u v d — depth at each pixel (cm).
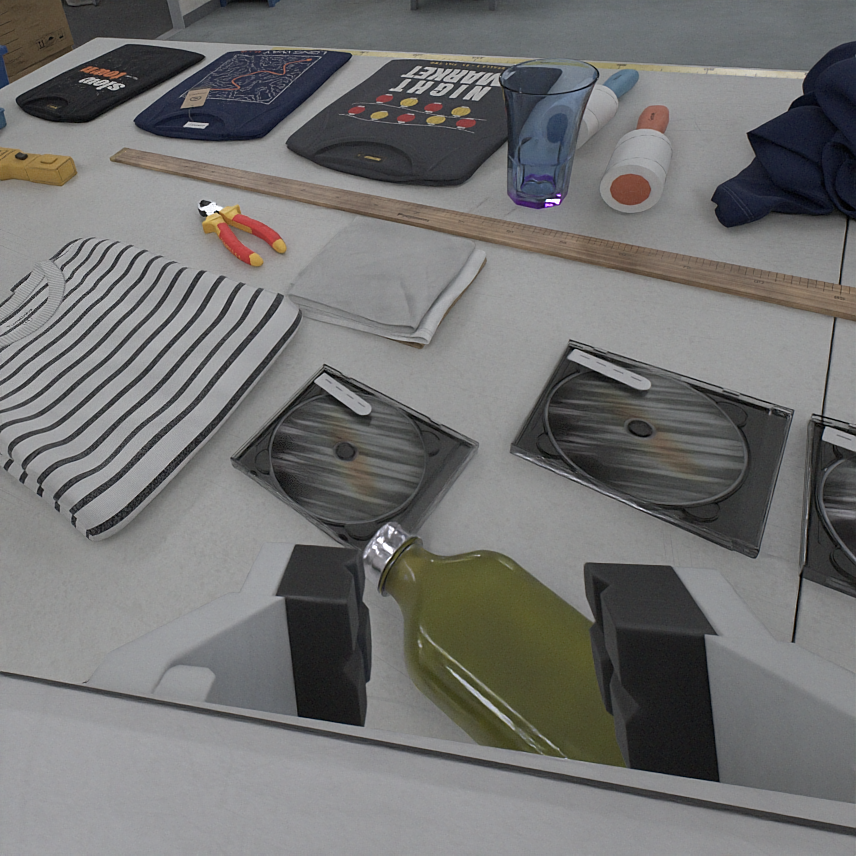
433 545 44.3
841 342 49.8
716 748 6.9
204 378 58.1
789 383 48.1
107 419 57.0
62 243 87.4
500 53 306.3
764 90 79.8
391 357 58.6
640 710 7.2
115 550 49.2
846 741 5.6
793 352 50.1
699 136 75.1
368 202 78.1
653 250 61.3
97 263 76.9
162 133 107.5
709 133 75.2
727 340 52.2
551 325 57.5
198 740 5.1
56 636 45.0
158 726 5.3
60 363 64.6
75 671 42.8
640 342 53.9
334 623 8.4
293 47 128.4
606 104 77.0
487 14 349.4
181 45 145.2
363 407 53.5
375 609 41.8
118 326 67.2
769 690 6.3
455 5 371.2
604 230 65.9
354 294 64.5
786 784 6.2
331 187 82.7
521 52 302.2
